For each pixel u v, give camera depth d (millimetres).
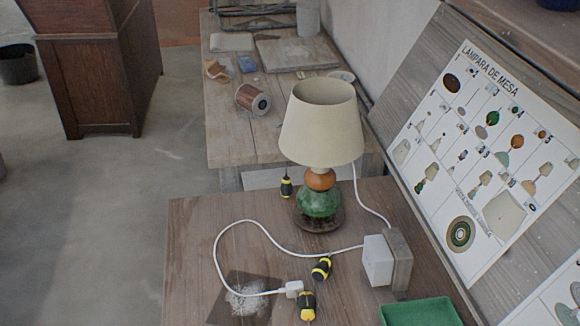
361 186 1455
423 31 1169
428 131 1038
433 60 1099
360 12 1809
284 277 1173
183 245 1263
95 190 2743
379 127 1216
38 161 2977
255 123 1659
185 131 3244
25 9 2655
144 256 2331
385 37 1576
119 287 2180
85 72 2906
